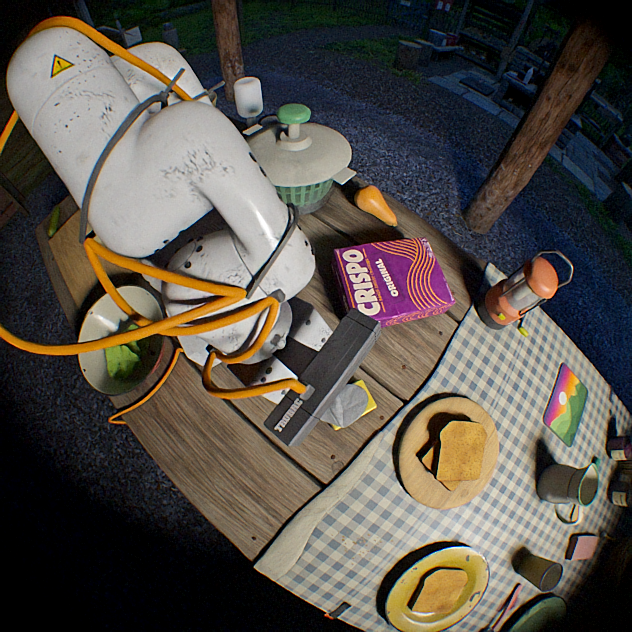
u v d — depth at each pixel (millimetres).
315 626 738
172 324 158
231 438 443
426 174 1812
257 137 537
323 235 613
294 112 444
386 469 432
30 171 1587
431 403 466
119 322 493
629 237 1930
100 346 136
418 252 525
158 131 117
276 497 407
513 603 285
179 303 176
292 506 402
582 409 466
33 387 1069
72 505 853
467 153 1994
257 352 228
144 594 717
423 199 1697
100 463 985
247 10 5188
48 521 780
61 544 733
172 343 505
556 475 366
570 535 341
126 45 2194
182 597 746
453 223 1637
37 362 1134
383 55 3004
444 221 1634
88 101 93
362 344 216
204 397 468
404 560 359
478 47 3560
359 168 1773
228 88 2033
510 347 528
